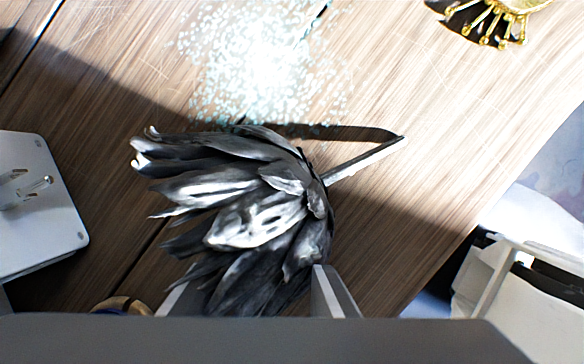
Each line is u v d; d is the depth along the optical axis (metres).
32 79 0.197
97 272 0.202
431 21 0.178
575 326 0.308
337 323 0.060
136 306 0.194
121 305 0.193
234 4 0.185
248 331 0.057
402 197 0.185
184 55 0.189
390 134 0.183
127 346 0.052
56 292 0.205
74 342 0.052
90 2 0.192
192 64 0.189
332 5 0.181
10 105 0.199
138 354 0.050
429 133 0.182
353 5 0.181
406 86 0.181
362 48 0.182
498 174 0.180
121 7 0.190
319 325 0.059
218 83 0.189
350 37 0.182
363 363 0.050
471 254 0.684
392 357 0.052
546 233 0.783
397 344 0.055
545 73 0.175
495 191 0.181
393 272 0.188
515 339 0.343
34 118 0.199
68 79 0.196
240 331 0.057
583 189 0.930
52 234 0.174
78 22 0.193
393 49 0.180
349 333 0.058
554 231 0.782
